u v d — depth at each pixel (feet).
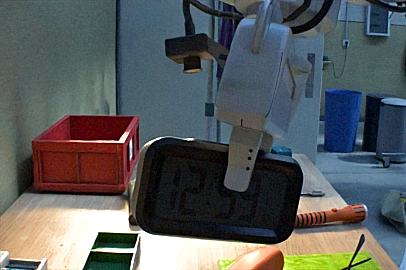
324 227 2.858
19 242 2.522
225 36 5.718
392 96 15.679
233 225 1.222
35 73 3.643
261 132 1.123
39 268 2.119
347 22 20.272
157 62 7.784
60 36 4.322
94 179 3.304
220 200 1.204
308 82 7.741
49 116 4.070
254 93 0.972
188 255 2.480
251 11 1.248
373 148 16.039
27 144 3.498
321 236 2.730
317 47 7.615
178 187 1.163
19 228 2.702
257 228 1.241
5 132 3.042
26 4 3.332
